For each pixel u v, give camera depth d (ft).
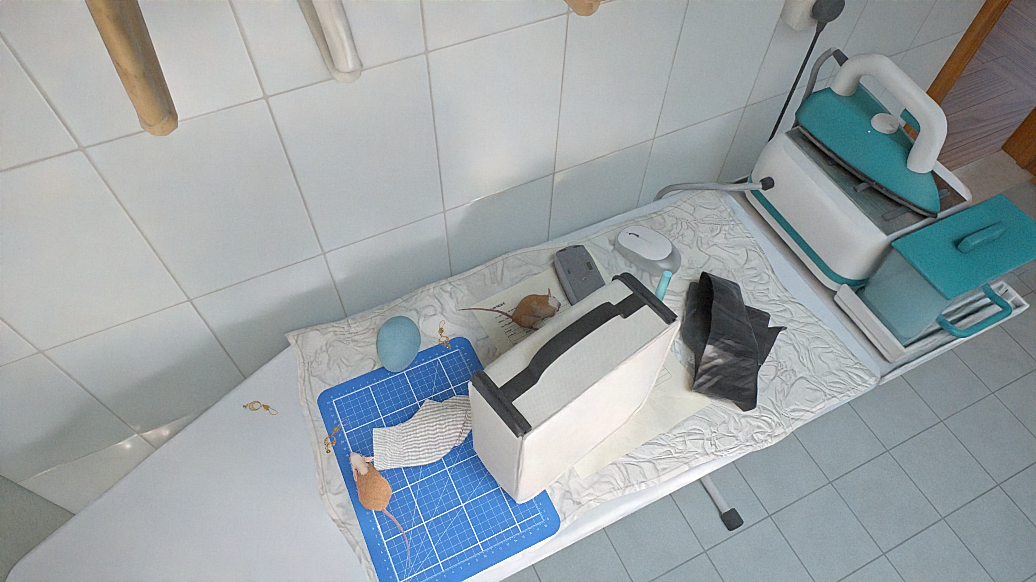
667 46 3.330
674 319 2.317
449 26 2.672
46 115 2.233
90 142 2.373
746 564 5.392
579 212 4.119
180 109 2.430
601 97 3.401
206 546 2.573
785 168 3.382
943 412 6.172
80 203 2.540
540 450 2.255
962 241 2.912
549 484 2.709
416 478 2.726
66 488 3.927
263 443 2.807
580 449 2.643
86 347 3.129
